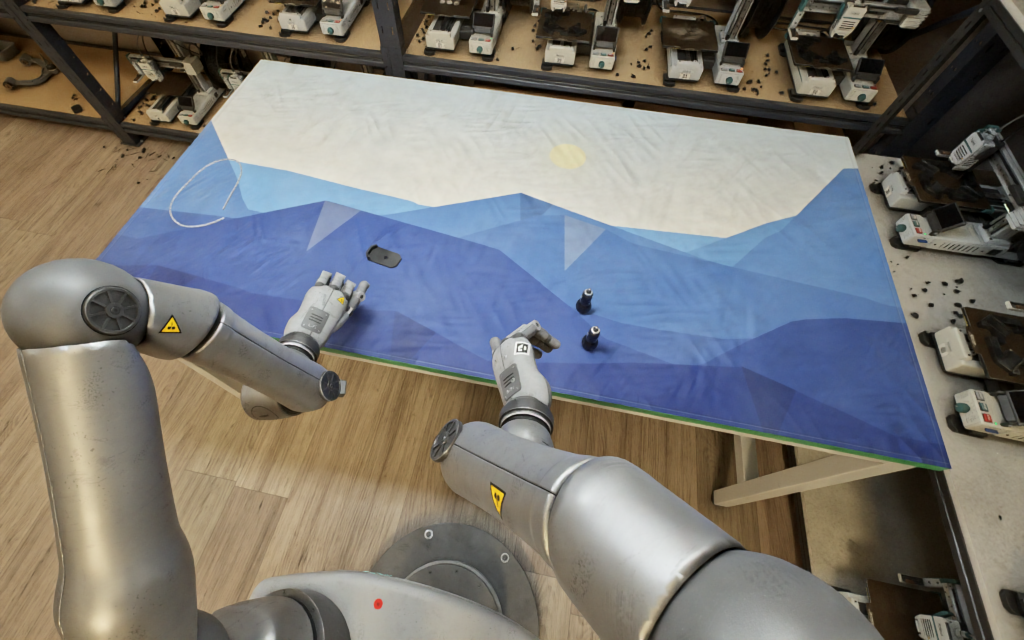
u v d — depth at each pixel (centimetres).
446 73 157.3
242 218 98.7
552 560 23.0
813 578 17.3
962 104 184.9
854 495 134.2
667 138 114.0
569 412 157.6
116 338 37.0
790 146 112.9
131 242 94.9
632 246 95.8
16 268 186.7
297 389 56.8
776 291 90.3
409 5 173.2
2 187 210.3
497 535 137.4
